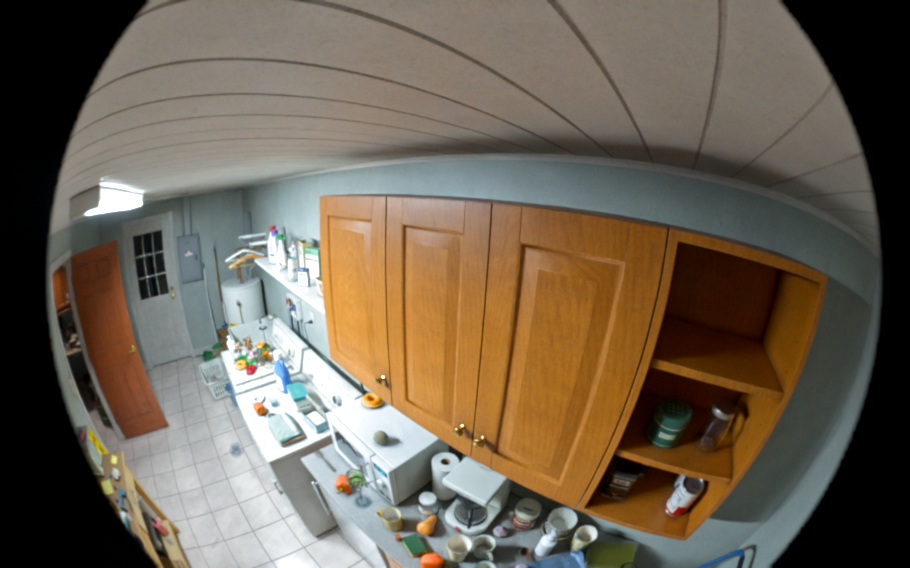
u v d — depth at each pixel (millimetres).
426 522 953
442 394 856
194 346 3159
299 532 1394
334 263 1123
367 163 1381
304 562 1149
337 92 325
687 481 513
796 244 415
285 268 1929
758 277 499
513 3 138
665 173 653
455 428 805
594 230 516
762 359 423
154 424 1600
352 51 211
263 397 1597
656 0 90
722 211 567
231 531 1115
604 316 536
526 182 922
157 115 192
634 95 261
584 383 580
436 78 298
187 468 1450
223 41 123
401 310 900
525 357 658
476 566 748
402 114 471
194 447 1731
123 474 427
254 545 1104
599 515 576
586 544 770
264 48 163
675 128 329
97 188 312
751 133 216
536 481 692
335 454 1320
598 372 555
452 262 746
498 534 929
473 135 658
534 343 637
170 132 284
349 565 1244
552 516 957
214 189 2786
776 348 392
